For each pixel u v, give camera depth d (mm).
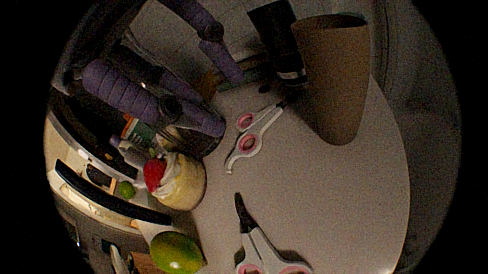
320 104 76
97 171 1615
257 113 160
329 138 99
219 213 119
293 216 89
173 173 119
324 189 89
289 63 122
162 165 123
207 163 167
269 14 81
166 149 203
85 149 181
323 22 53
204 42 63
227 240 98
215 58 76
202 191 138
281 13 79
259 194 113
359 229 57
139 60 59
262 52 178
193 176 133
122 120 831
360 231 55
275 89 184
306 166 107
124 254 440
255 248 80
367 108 101
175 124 60
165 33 311
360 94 55
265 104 175
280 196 104
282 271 59
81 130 189
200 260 81
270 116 147
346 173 86
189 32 318
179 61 438
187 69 475
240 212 104
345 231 62
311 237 72
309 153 112
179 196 115
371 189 68
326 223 74
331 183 89
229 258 86
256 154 137
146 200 201
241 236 89
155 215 120
